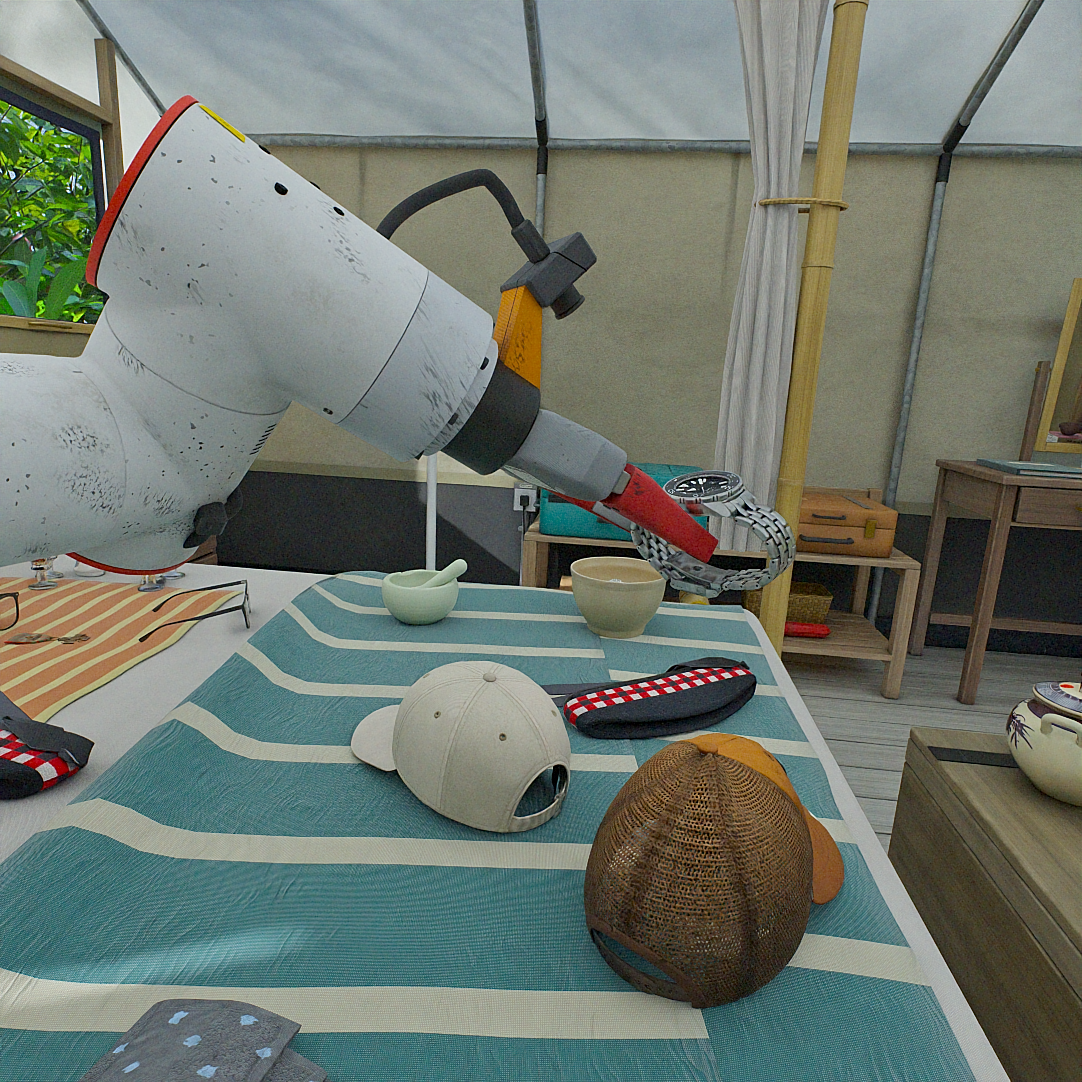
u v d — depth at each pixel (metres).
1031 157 2.381
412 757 0.663
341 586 1.302
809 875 0.511
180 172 0.238
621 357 2.712
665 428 2.738
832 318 2.592
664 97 2.363
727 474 0.380
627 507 0.320
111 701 0.867
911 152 2.405
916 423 2.641
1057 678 2.565
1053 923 0.756
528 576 2.376
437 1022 0.455
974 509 2.338
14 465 0.236
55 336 2.113
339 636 1.094
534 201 2.634
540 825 0.660
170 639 1.059
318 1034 0.443
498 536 2.925
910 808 1.122
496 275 2.700
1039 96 2.225
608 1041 0.448
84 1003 0.456
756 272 1.279
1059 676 2.585
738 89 2.300
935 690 2.413
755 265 1.276
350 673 0.967
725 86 2.295
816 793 0.738
